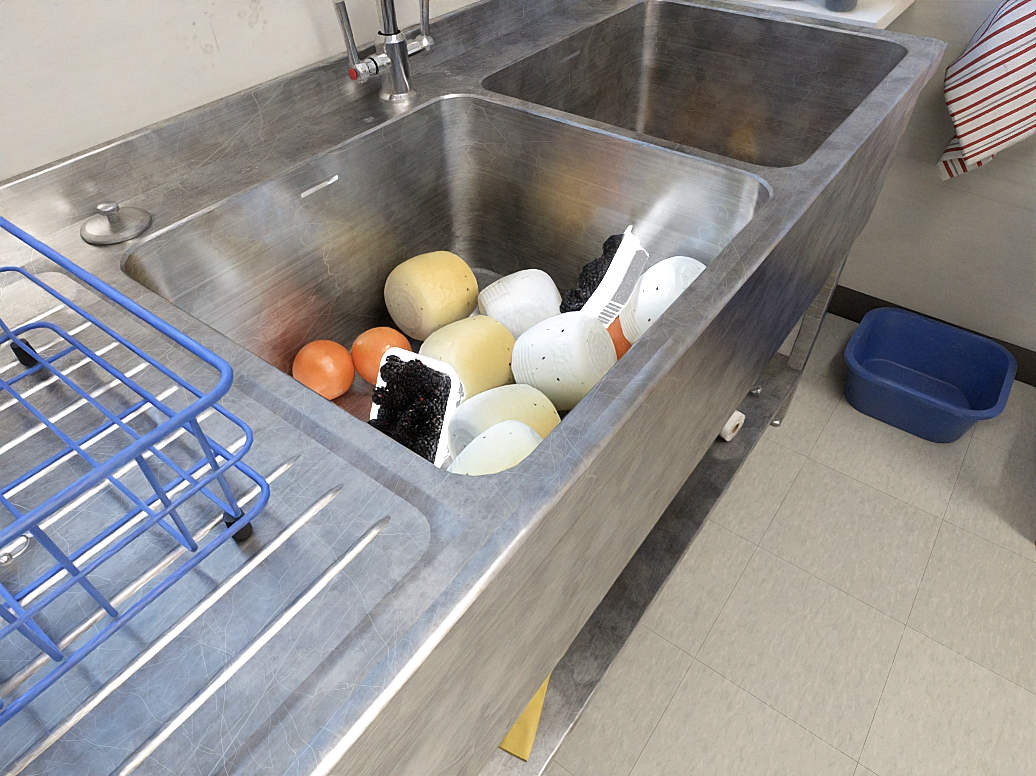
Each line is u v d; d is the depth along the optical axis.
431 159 0.962
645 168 0.834
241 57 0.782
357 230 0.900
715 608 1.340
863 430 1.674
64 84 0.650
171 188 0.749
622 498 0.602
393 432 0.793
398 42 0.868
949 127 1.558
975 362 1.717
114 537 0.429
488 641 0.462
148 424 0.500
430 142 0.948
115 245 0.666
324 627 0.385
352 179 0.860
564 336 0.781
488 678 0.498
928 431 1.623
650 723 1.187
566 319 0.799
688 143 1.380
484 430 0.710
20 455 0.480
